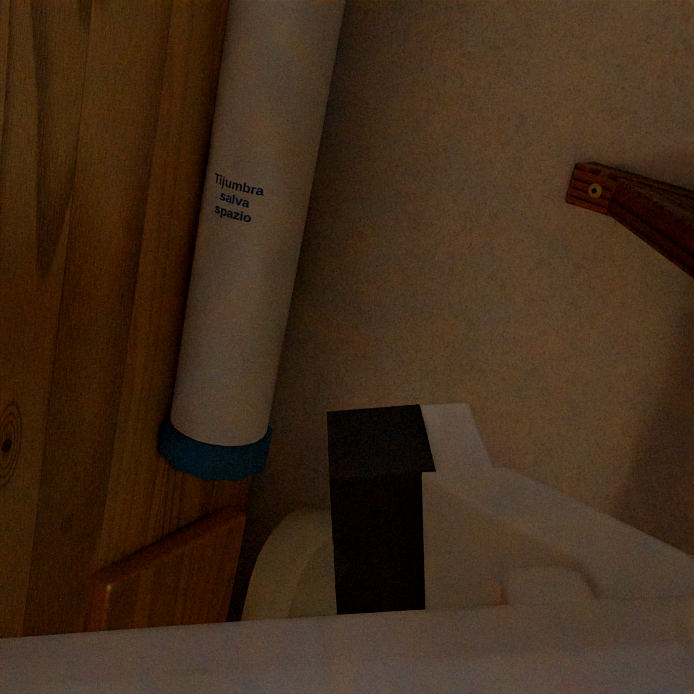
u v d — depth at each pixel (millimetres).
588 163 487
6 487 472
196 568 610
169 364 541
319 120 481
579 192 483
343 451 91
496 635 51
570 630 51
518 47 509
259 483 664
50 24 399
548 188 514
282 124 466
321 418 625
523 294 533
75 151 433
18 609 511
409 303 573
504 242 533
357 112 569
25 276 434
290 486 649
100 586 546
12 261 426
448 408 98
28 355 453
